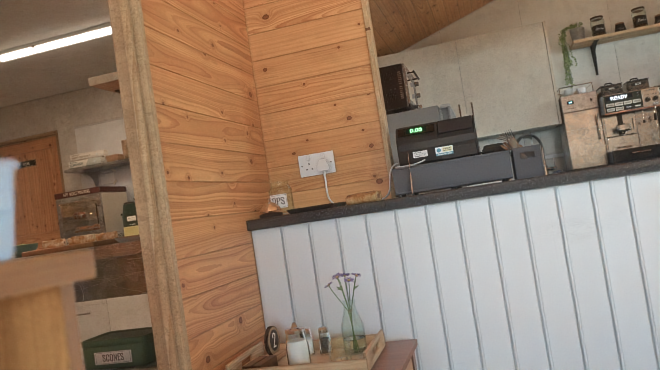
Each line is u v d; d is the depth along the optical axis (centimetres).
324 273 209.4
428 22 434.5
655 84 425.6
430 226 199.9
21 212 579.3
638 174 183.5
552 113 413.0
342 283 207.7
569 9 440.7
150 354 184.3
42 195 573.0
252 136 232.9
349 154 234.1
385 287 203.7
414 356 191.1
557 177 186.7
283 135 241.1
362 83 232.7
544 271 190.4
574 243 188.1
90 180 549.1
